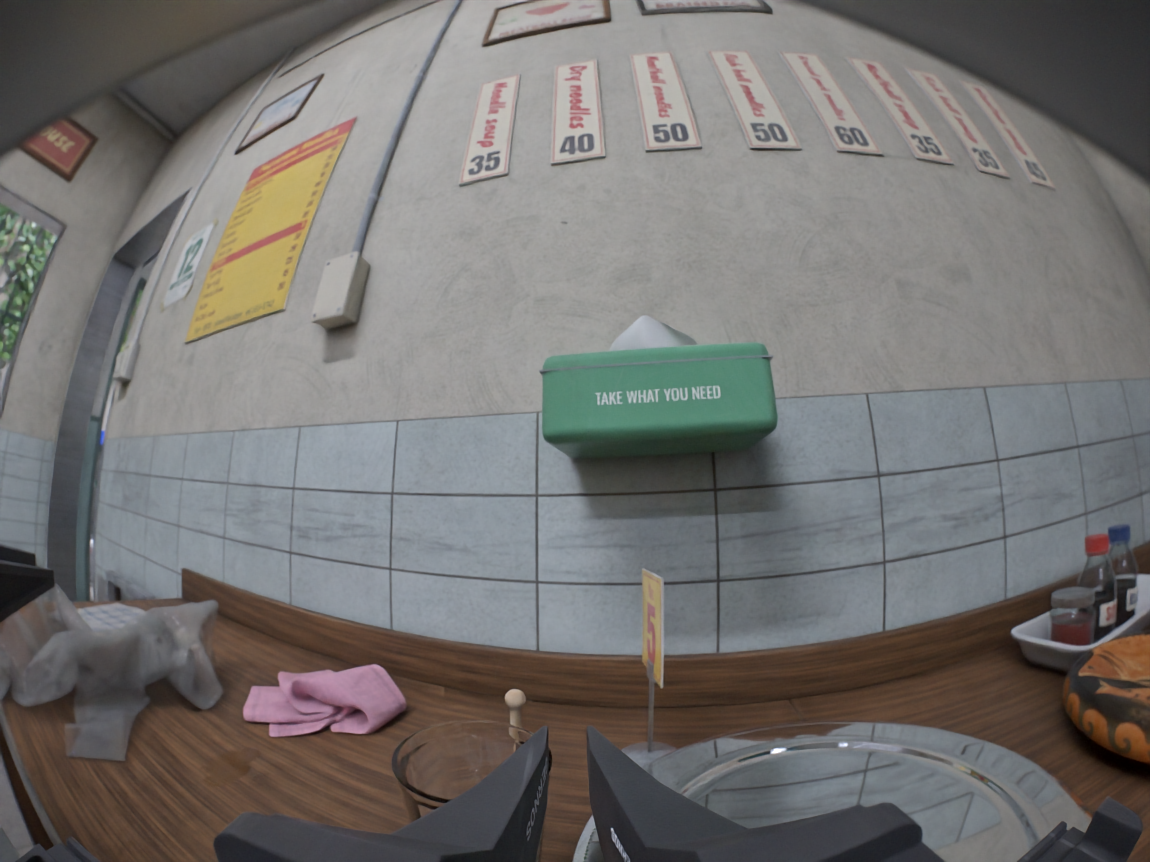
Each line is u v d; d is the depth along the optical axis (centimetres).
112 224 116.3
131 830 6.5
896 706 25.4
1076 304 34.5
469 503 46.8
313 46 112.7
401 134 69.8
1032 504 31.7
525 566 43.7
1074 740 9.2
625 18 68.8
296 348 59.6
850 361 41.9
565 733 31.0
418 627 44.1
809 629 35.8
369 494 49.8
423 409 51.2
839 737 22.5
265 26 103.6
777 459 41.2
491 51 73.7
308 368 57.7
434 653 41.4
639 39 65.0
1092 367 32.0
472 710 34.9
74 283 100.6
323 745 23.5
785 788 18.7
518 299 52.4
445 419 50.1
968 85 47.5
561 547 43.5
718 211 50.1
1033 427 33.8
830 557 37.3
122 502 65.4
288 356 59.6
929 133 46.5
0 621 5.6
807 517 39.0
